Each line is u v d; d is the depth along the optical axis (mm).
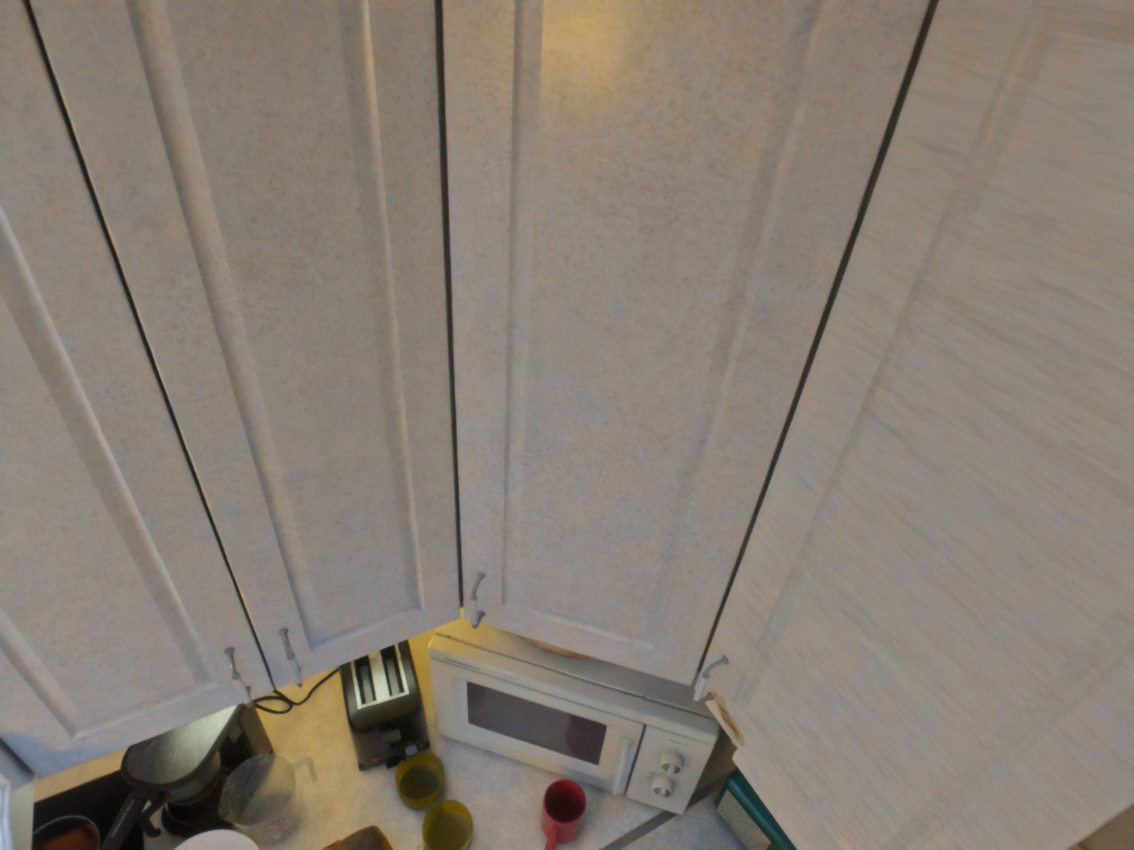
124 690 812
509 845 1233
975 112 450
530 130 590
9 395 558
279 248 600
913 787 656
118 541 690
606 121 565
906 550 595
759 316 630
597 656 1031
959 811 613
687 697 1140
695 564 850
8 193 479
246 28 493
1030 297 450
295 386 688
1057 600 483
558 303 683
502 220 647
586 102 561
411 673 1316
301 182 577
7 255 504
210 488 708
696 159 563
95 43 455
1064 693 499
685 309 647
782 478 718
